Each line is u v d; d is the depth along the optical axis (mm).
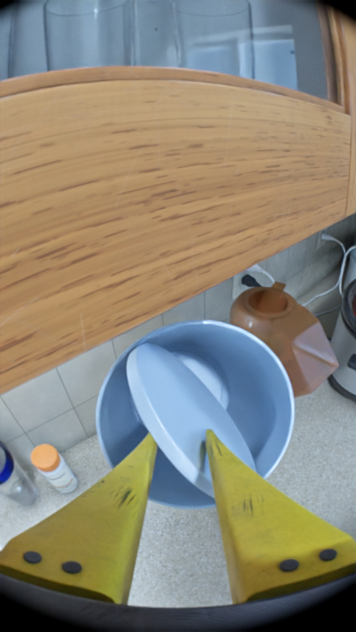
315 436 546
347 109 132
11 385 73
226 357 330
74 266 72
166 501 179
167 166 77
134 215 77
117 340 533
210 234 98
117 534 61
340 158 140
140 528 79
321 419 579
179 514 444
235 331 202
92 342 85
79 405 538
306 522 58
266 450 206
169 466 261
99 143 62
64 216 65
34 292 68
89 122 58
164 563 361
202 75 73
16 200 56
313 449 521
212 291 646
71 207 65
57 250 68
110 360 542
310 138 113
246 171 96
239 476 96
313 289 1002
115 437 228
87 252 73
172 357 232
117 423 255
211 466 122
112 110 60
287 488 460
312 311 900
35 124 51
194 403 197
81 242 71
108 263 78
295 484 464
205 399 223
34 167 56
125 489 88
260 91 84
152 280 90
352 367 520
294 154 110
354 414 570
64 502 460
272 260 755
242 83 82
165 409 153
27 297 67
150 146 71
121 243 78
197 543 391
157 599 297
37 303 70
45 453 438
